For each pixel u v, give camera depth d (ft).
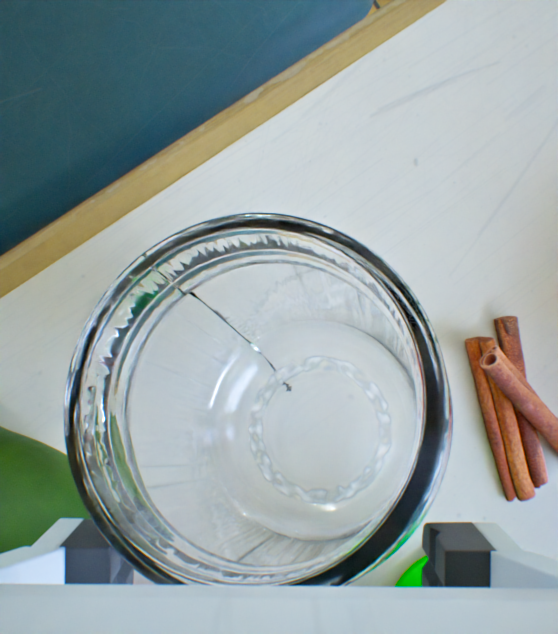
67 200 1.715
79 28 1.666
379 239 0.876
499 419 0.906
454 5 0.890
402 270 0.885
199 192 0.815
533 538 0.951
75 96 1.669
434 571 0.393
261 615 0.220
